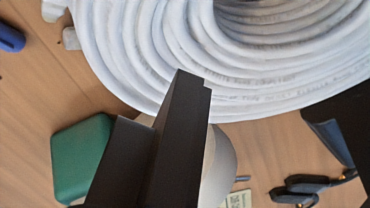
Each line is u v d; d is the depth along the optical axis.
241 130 0.403
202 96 0.096
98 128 0.337
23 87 0.310
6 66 0.293
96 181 0.079
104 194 0.077
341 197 0.566
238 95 0.255
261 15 0.257
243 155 0.439
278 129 0.413
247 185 0.491
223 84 0.247
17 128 0.344
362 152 0.355
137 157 0.087
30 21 0.268
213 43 0.229
